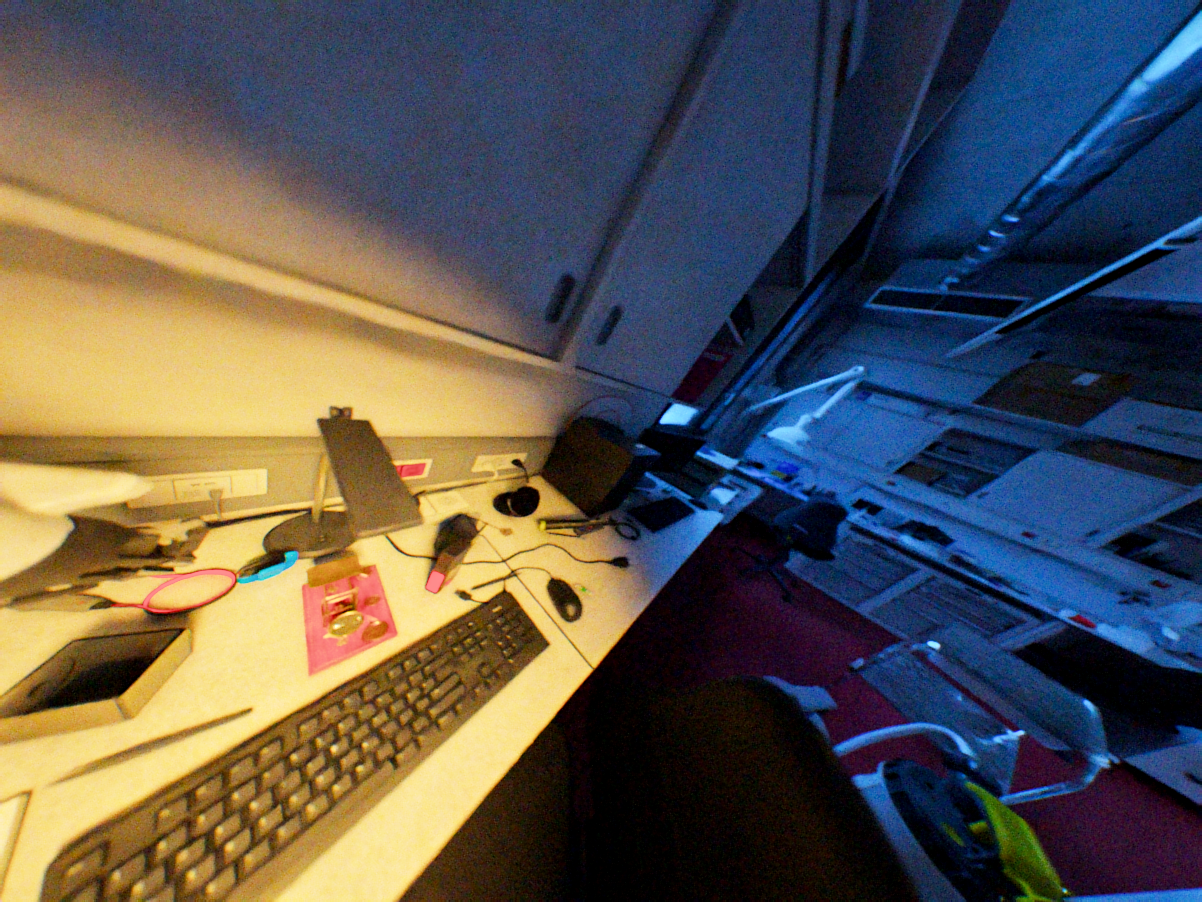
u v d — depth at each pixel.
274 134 0.188
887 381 2.806
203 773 0.264
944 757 0.771
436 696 0.373
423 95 0.217
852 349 2.938
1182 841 1.362
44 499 0.188
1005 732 1.240
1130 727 1.712
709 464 1.662
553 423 1.092
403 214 0.252
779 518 2.273
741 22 0.306
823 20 0.372
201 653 0.349
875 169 0.854
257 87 0.174
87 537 0.203
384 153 0.223
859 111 0.726
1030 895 0.524
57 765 0.252
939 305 2.121
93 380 0.364
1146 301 1.639
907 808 0.675
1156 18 0.965
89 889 0.204
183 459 0.424
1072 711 1.033
